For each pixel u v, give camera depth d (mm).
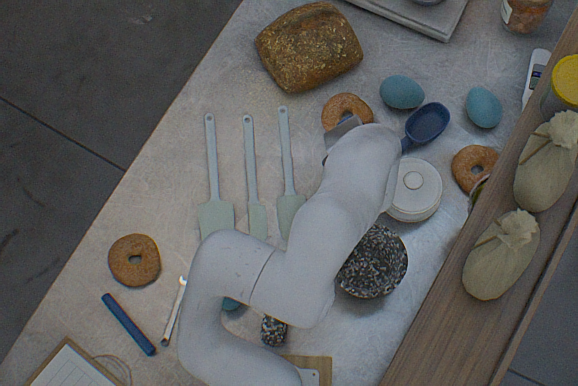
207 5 2878
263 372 1275
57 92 2695
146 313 1576
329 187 1238
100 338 1546
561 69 1469
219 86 1786
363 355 1588
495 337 1369
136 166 1696
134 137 2662
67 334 1541
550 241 1445
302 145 1751
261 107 1776
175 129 1737
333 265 1156
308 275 1151
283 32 1763
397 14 1862
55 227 2514
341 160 1270
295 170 1727
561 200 1478
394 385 1321
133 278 1577
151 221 1653
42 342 1528
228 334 1310
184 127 1741
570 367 2496
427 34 1867
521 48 1891
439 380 1331
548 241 1445
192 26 2841
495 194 1471
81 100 2693
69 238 2505
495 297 1356
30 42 2757
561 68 1470
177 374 1535
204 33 2835
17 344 1520
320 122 1775
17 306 2399
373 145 1297
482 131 1802
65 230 2514
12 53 2733
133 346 1547
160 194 1677
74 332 1544
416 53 1862
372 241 1639
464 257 1420
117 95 2713
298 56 1746
